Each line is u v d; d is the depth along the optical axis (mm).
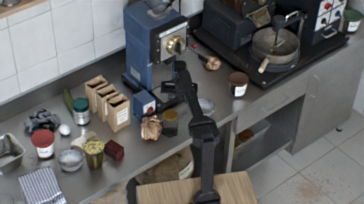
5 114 3019
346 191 3832
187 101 2504
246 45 3444
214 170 3625
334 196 3803
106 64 3271
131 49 3080
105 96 3035
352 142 4116
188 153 3384
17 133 2984
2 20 2745
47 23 2908
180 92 2533
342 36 3521
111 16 3139
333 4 3366
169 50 2912
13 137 2849
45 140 2829
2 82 2929
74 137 2976
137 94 3042
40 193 2662
